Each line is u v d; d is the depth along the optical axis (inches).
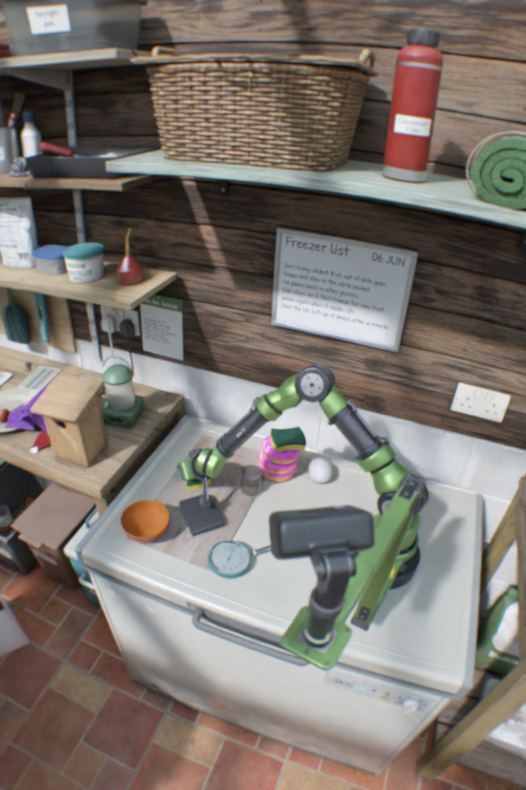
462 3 30.59
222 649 43.52
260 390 58.35
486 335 44.77
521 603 40.24
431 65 26.85
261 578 41.63
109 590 45.22
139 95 43.37
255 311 52.80
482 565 57.80
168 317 57.24
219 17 36.87
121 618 48.40
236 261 50.24
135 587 42.07
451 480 55.39
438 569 42.82
